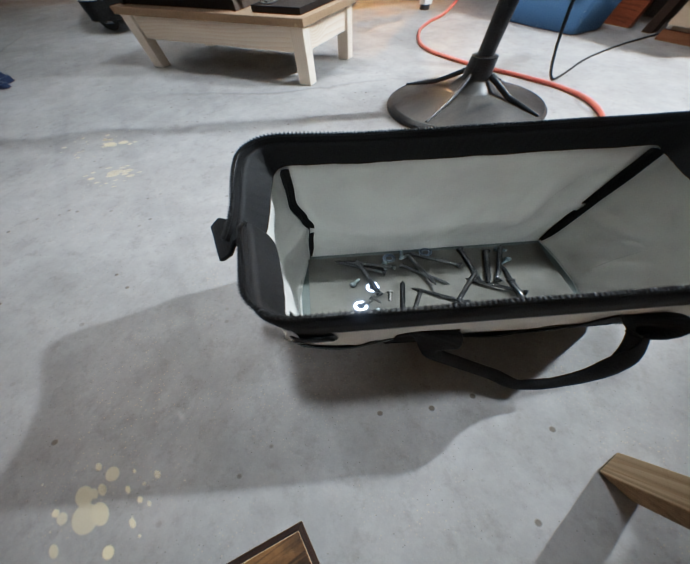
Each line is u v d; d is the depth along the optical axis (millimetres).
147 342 314
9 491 237
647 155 224
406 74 762
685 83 685
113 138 591
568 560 205
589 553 207
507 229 348
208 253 392
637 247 275
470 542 212
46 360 305
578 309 119
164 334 320
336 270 362
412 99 601
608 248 300
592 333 308
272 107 661
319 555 209
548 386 230
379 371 289
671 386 274
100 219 439
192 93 720
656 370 283
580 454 243
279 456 247
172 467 244
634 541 210
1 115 670
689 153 205
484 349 300
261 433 258
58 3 1434
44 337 321
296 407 271
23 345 316
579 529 215
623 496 225
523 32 959
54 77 811
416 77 748
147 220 435
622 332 308
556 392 273
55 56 925
